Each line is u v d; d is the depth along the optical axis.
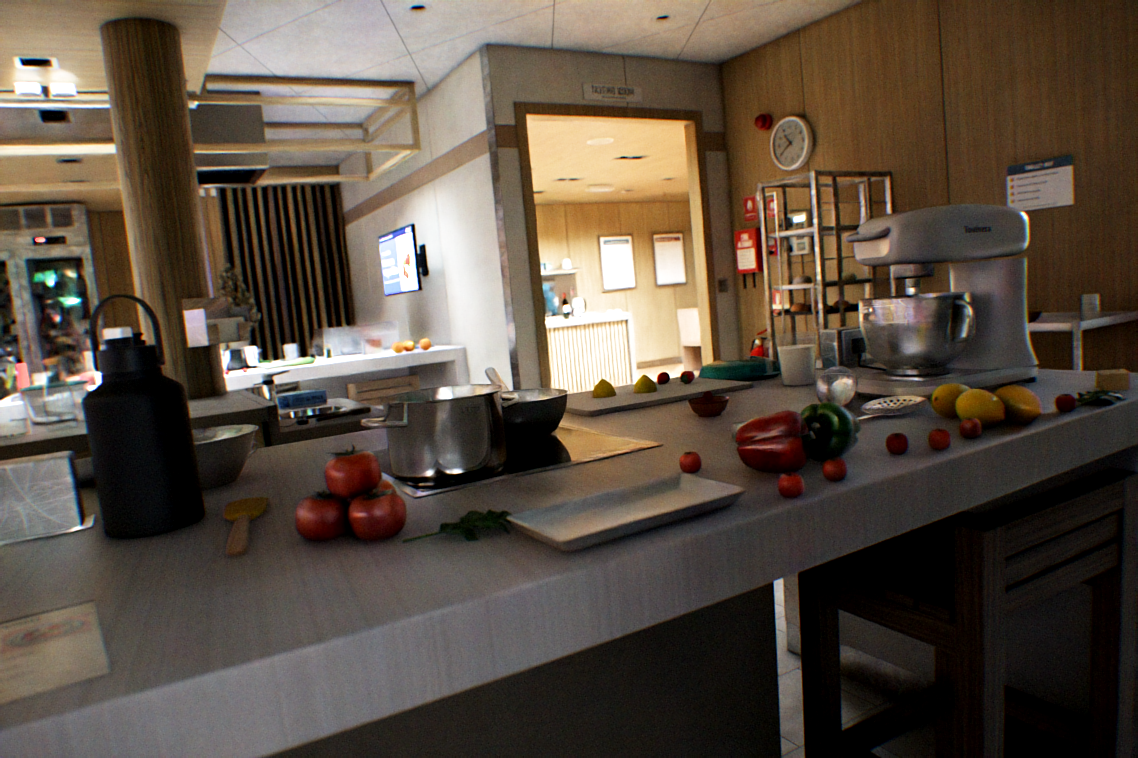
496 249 4.441
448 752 0.979
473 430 1.144
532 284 4.412
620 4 3.776
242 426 1.363
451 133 4.762
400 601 0.687
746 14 4.066
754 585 0.841
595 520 0.861
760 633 1.239
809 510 0.876
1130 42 2.942
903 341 1.447
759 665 1.244
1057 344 3.386
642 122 4.802
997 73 3.428
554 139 6.419
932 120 3.749
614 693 1.103
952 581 1.294
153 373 1.004
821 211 4.449
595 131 6.248
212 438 1.368
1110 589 1.345
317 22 3.613
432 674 0.660
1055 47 3.191
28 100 3.562
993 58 3.433
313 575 0.778
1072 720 1.455
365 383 4.756
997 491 1.067
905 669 2.056
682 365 11.730
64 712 0.525
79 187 4.776
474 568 0.758
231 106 4.509
